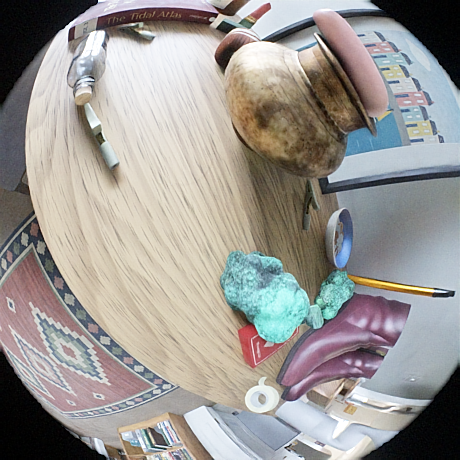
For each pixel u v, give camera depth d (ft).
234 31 0.325
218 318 0.499
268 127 0.285
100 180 0.303
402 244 0.726
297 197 0.697
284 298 0.317
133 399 1.999
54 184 0.224
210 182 0.469
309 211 0.755
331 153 0.333
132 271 0.357
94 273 0.299
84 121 0.245
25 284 1.027
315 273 0.821
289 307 0.314
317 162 0.336
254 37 0.339
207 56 0.417
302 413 0.727
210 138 0.461
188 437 1.665
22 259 1.048
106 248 0.320
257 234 0.573
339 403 7.084
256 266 0.414
